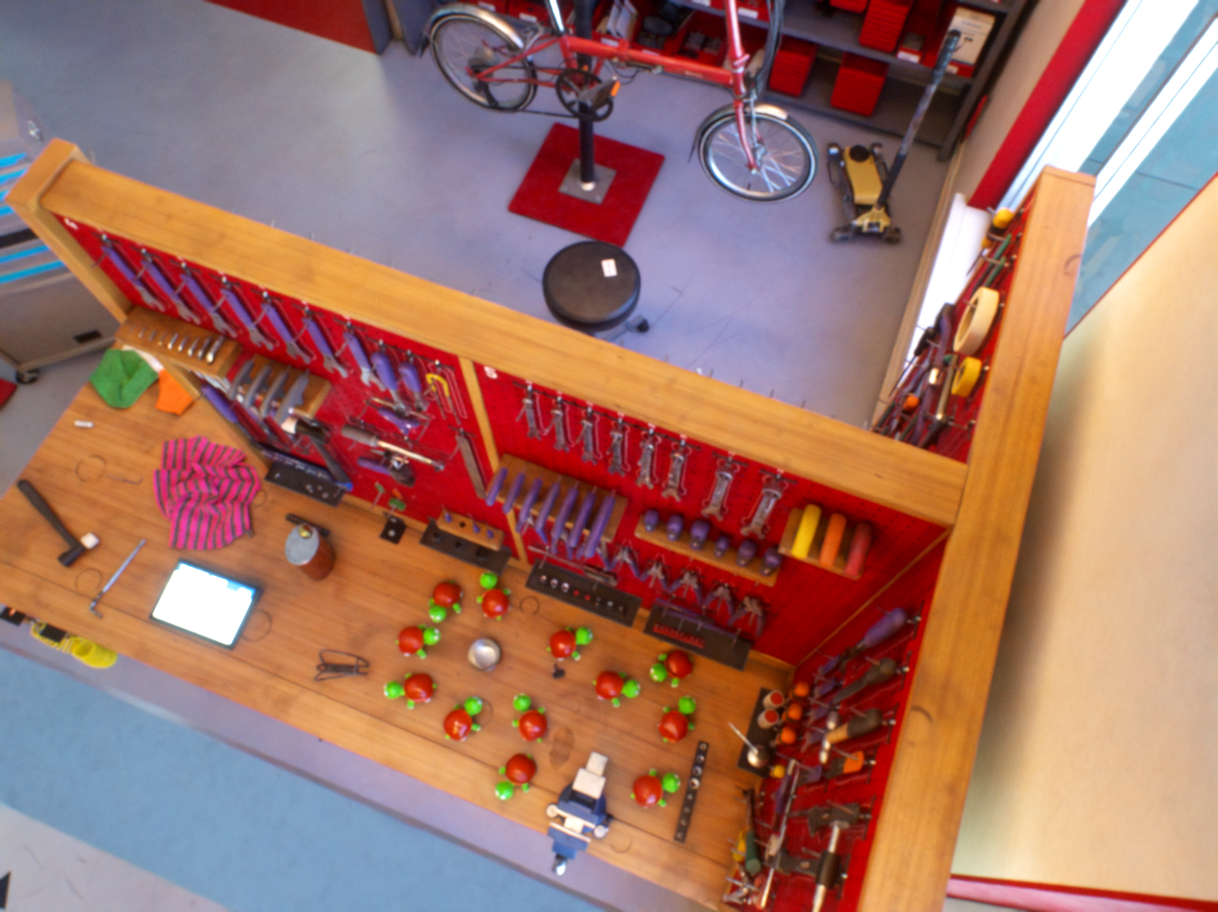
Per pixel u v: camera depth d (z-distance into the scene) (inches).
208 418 102.45
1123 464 45.41
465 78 170.55
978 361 54.62
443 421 64.00
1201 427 38.97
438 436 67.33
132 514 97.59
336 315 54.53
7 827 116.18
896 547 53.59
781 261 153.73
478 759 87.42
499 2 172.75
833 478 48.78
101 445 100.95
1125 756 35.54
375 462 77.43
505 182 160.34
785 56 155.60
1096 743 38.12
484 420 60.32
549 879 23.09
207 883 20.79
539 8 172.18
